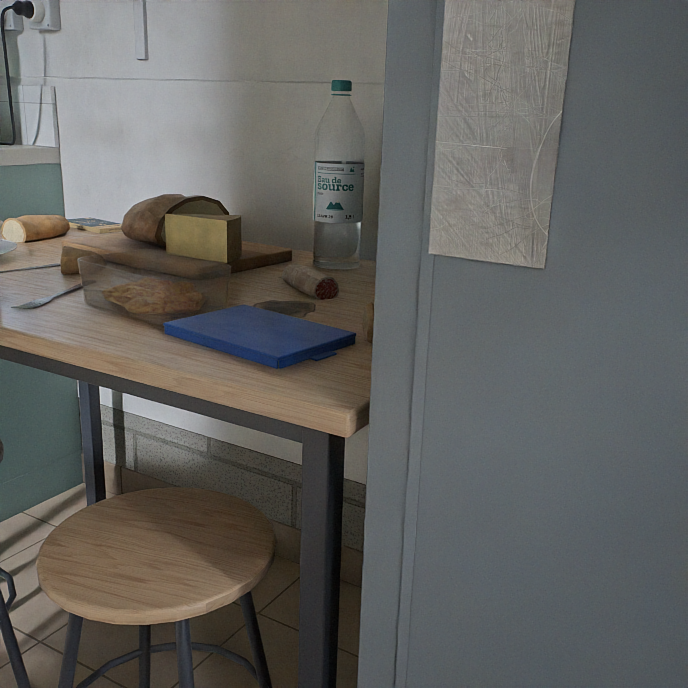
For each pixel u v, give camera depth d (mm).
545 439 630
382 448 721
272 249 1420
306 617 880
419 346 673
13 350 1055
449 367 663
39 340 927
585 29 543
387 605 761
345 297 1171
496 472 661
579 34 546
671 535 592
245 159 1603
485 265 623
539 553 657
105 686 1400
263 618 1596
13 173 1783
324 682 896
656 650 620
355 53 1419
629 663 635
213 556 1000
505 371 635
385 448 719
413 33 612
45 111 1855
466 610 711
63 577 948
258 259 1356
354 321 1039
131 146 1758
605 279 574
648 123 535
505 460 654
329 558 851
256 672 1167
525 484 649
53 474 2040
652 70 526
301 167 1536
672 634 610
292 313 1067
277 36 1495
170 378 830
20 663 1334
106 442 2053
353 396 767
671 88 522
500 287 621
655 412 577
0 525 1912
